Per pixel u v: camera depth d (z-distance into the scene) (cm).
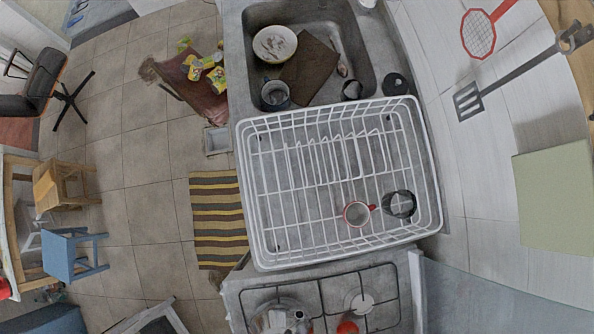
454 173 53.9
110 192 151.0
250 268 77.4
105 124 157.5
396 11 63.0
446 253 60.1
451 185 55.8
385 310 64.7
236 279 66.8
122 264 144.4
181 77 141.6
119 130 156.7
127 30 168.4
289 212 63.5
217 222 148.1
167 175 152.4
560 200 20.5
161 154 154.2
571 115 19.8
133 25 168.9
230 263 144.4
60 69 116.8
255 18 77.9
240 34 69.5
